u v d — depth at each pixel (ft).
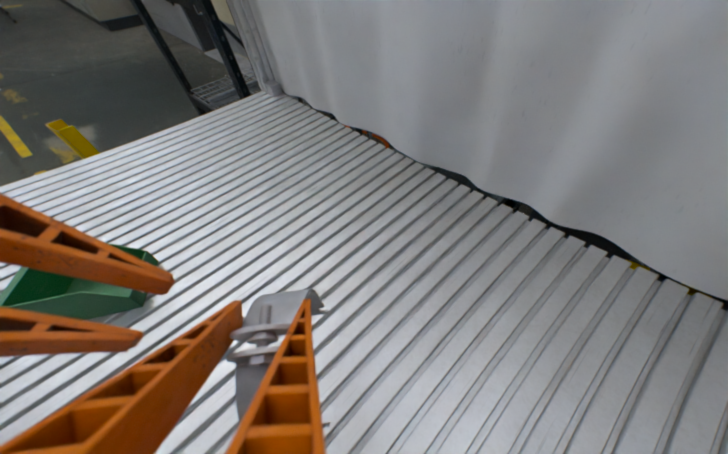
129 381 0.383
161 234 2.293
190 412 1.560
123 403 0.335
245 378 0.532
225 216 2.368
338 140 2.930
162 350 0.421
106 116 8.628
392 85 2.395
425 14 1.866
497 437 1.363
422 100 2.222
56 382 1.685
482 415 1.413
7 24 13.291
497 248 1.982
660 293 1.728
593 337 1.598
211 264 2.078
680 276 1.745
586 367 1.515
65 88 9.754
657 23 1.307
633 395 1.476
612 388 1.459
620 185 1.729
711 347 1.565
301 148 2.889
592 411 1.408
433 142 2.411
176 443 1.454
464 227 2.113
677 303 1.690
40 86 9.861
